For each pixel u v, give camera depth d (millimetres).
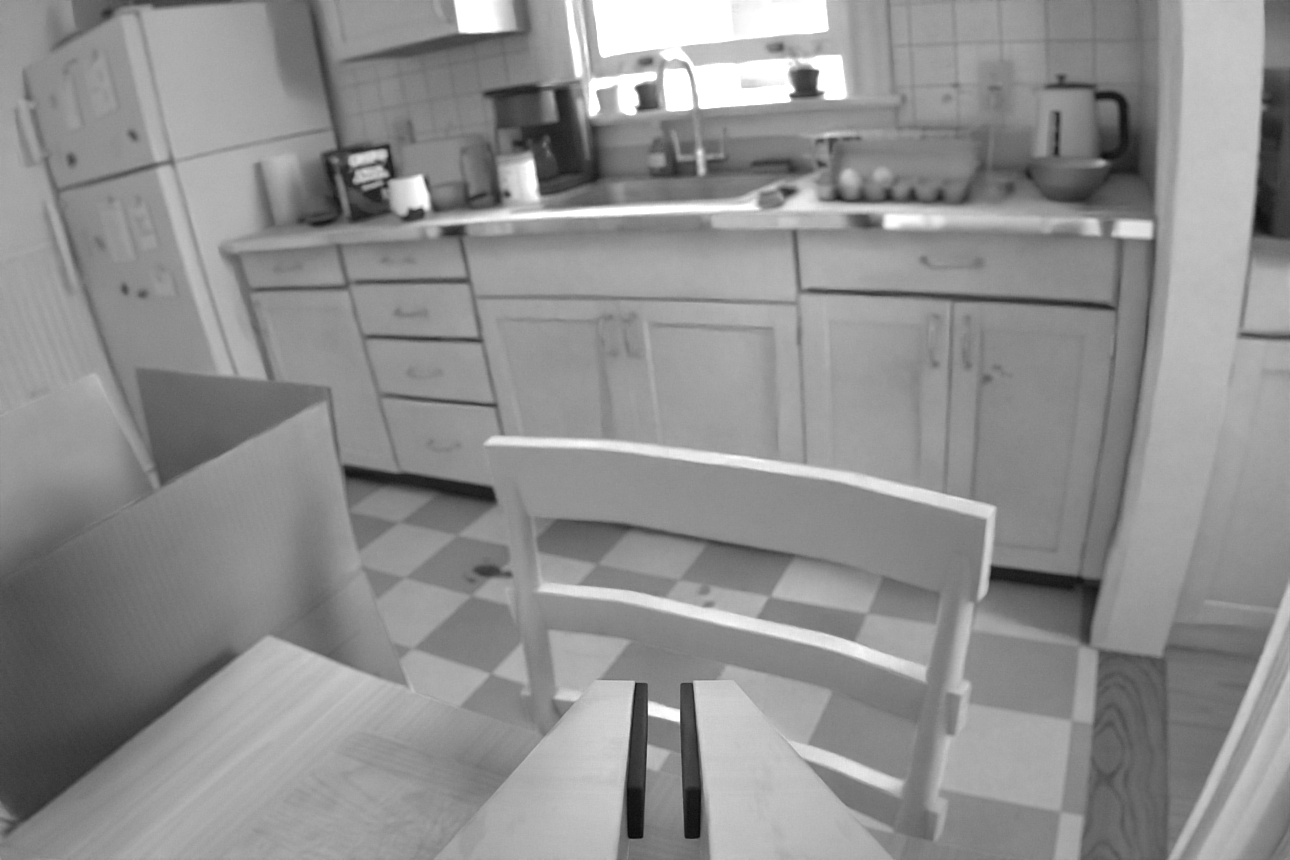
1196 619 1412
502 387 2079
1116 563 1420
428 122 2522
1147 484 1322
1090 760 1258
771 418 1772
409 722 571
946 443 1602
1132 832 1099
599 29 2177
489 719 569
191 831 476
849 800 616
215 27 2166
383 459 2449
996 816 1191
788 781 90
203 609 666
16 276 2399
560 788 88
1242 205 1053
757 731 105
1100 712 1353
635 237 1707
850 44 1842
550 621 706
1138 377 1360
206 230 2281
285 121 2472
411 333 2141
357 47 2128
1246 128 1001
